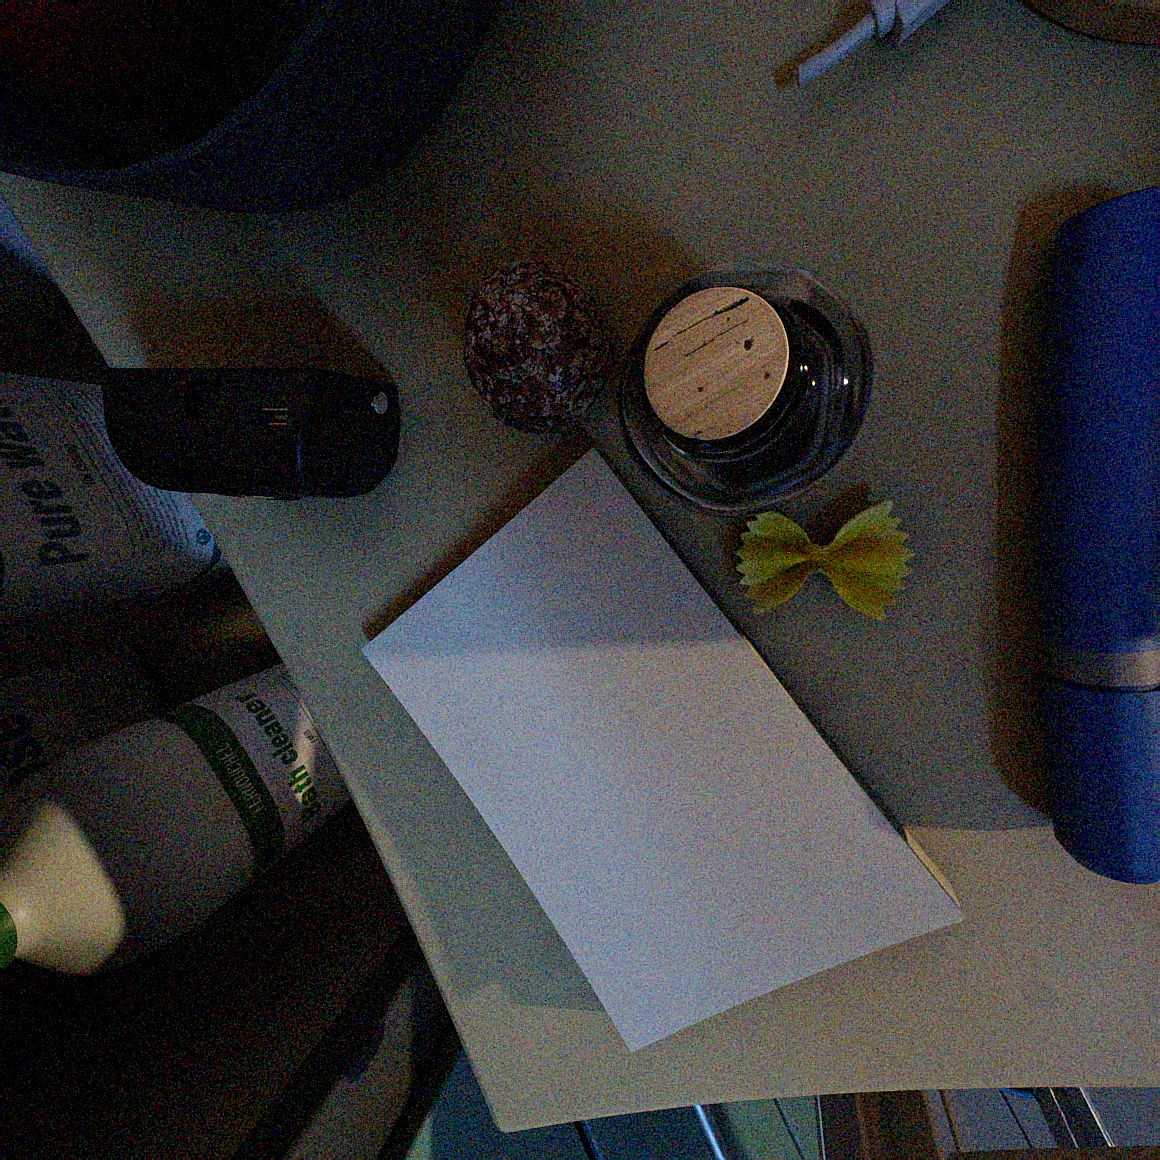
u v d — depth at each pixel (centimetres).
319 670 22.2
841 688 16.7
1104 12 12.6
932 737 16.3
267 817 37.8
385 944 44.0
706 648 16.7
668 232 15.9
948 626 15.6
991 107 13.8
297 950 51.0
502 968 22.0
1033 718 15.5
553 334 14.1
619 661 17.6
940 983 17.4
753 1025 19.4
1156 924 15.7
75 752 34.8
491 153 16.9
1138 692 13.4
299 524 21.2
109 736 35.4
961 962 17.2
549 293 14.1
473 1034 22.9
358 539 20.6
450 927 22.4
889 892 16.3
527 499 18.5
